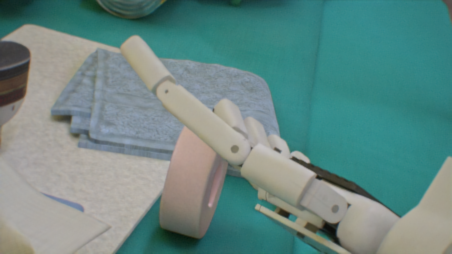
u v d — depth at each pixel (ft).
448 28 4.002
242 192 2.473
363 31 3.781
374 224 1.618
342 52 3.527
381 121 3.046
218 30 3.475
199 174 2.117
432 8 4.168
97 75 2.758
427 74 3.455
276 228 2.348
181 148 2.134
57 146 2.474
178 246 2.199
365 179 2.676
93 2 3.489
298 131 2.856
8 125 2.523
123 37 3.246
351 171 2.701
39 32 3.112
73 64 2.941
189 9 3.613
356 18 3.906
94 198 2.286
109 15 3.403
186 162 2.123
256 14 3.704
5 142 2.442
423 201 1.587
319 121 2.955
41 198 1.752
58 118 2.611
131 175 2.414
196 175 2.117
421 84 3.364
